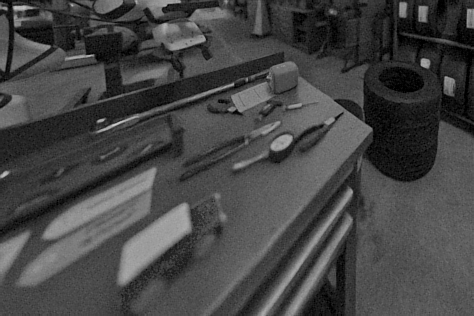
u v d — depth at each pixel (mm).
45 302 212
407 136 1018
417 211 922
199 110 545
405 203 956
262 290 294
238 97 609
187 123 492
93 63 2548
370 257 761
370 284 691
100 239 264
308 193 329
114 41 1324
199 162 384
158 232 235
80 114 447
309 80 2219
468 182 1067
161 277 217
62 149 408
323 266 372
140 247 222
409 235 831
